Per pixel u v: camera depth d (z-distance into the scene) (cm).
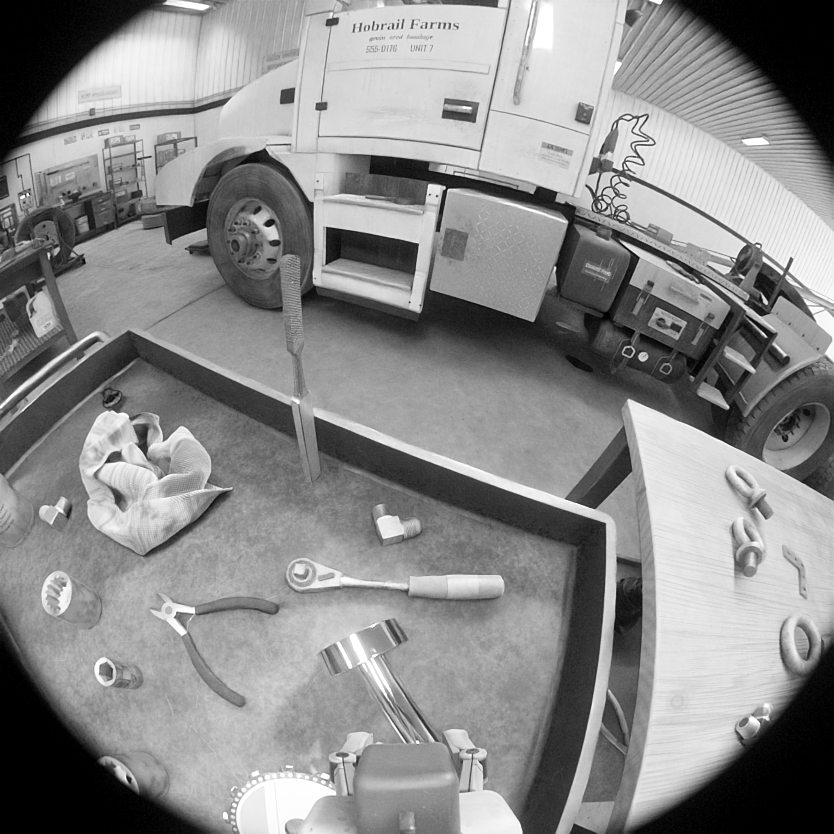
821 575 16.9
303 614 22.1
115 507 21.3
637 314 135.9
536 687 19.1
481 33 81.2
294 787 10.9
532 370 203.2
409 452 29.5
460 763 8.1
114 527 20.1
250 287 204.6
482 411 165.8
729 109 336.2
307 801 10.2
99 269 267.4
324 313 219.7
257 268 193.6
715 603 17.4
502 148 117.3
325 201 142.5
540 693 18.7
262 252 178.9
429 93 108.7
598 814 33.6
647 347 149.2
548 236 122.2
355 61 103.3
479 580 24.8
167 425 33.3
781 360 101.4
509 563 28.1
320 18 87.0
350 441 31.5
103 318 185.6
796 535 22.3
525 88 94.7
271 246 178.0
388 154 135.3
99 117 279.6
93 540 20.5
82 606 14.0
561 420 170.0
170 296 219.6
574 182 115.5
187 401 36.9
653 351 148.5
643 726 11.3
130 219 500.3
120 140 347.0
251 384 32.9
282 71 140.4
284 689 17.1
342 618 22.4
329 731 15.2
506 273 140.0
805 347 93.0
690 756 7.9
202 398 37.8
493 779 13.0
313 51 102.1
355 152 138.8
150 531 21.2
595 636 18.7
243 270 200.9
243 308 213.5
